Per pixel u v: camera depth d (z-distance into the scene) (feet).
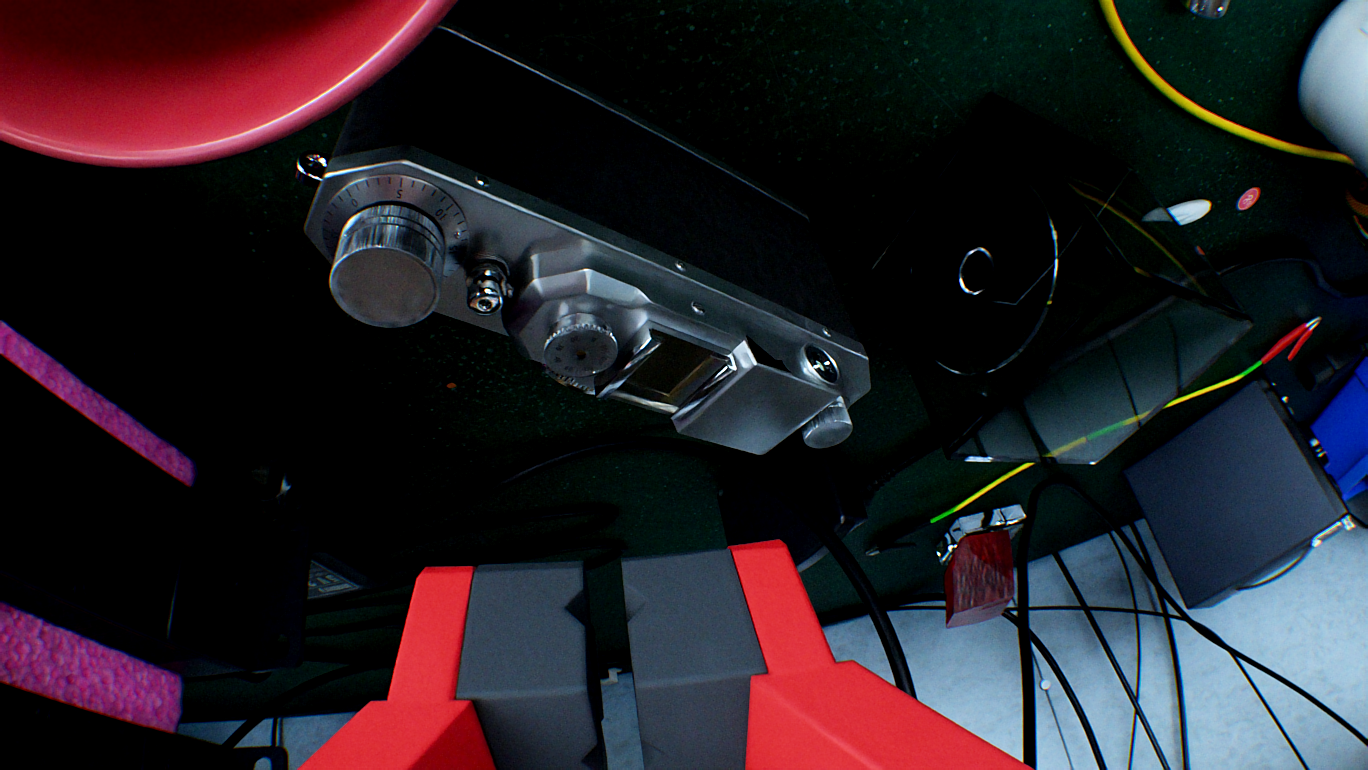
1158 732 1.633
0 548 0.306
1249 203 0.796
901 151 0.650
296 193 0.549
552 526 1.118
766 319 0.504
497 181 0.387
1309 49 0.582
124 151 0.179
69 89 0.179
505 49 0.492
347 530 0.907
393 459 0.892
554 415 0.880
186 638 0.438
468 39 0.467
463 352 0.757
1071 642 1.867
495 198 0.378
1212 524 1.261
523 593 0.176
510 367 0.792
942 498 1.339
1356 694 1.483
